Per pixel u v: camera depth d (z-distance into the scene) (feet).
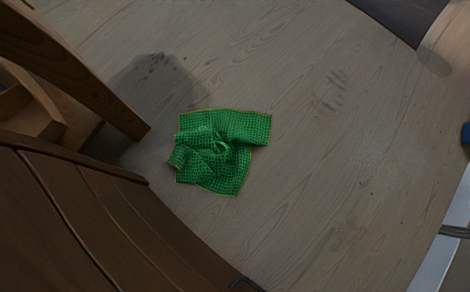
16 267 0.333
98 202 0.782
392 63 2.169
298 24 2.267
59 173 0.656
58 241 0.426
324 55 2.149
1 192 0.423
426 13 2.436
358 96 2.028
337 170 1.839
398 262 1.606
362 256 1.641
